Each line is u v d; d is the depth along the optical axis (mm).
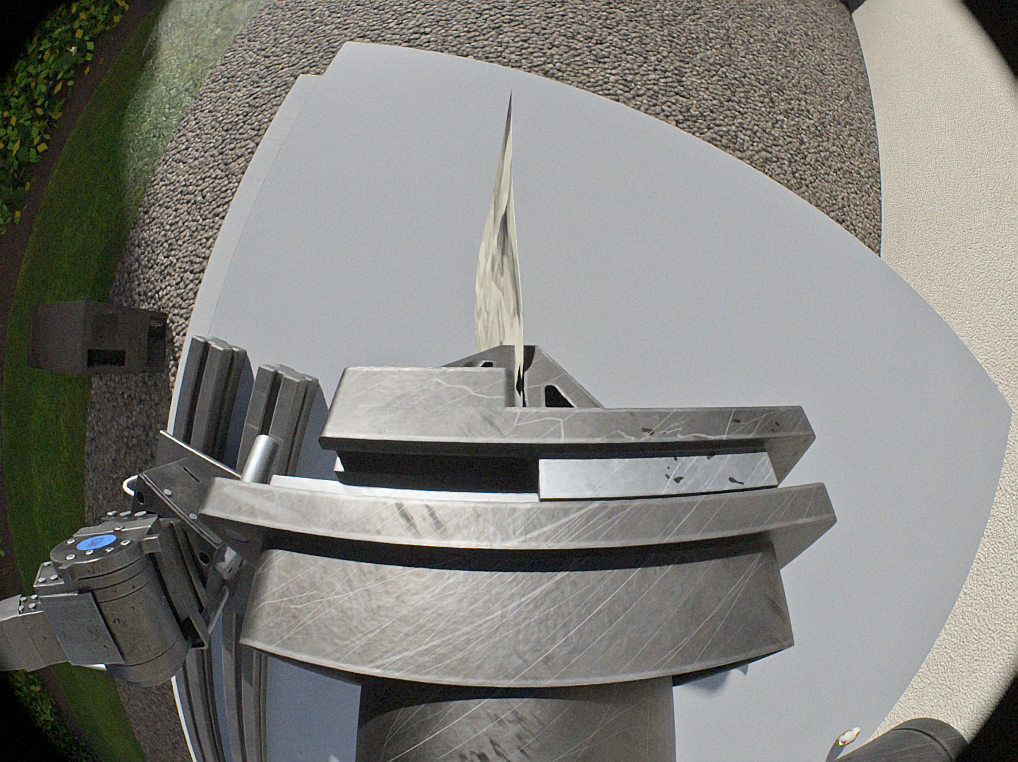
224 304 330
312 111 329
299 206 331
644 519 55
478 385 73
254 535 57
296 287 333
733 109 1077
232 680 297
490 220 245
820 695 371
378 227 335
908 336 360
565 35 1050
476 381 74
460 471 73
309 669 63
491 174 337
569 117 339
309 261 333
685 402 348
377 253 335
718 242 347
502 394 72
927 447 366
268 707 340
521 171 338
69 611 95
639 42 1060
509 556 55
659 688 50
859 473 360
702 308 347
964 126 552
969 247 644
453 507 57
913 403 363
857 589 366
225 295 330
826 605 363
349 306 336
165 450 285
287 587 50
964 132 562
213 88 1003
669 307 346
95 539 143
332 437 65
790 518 53
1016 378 439
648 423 67
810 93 1089
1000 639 220
